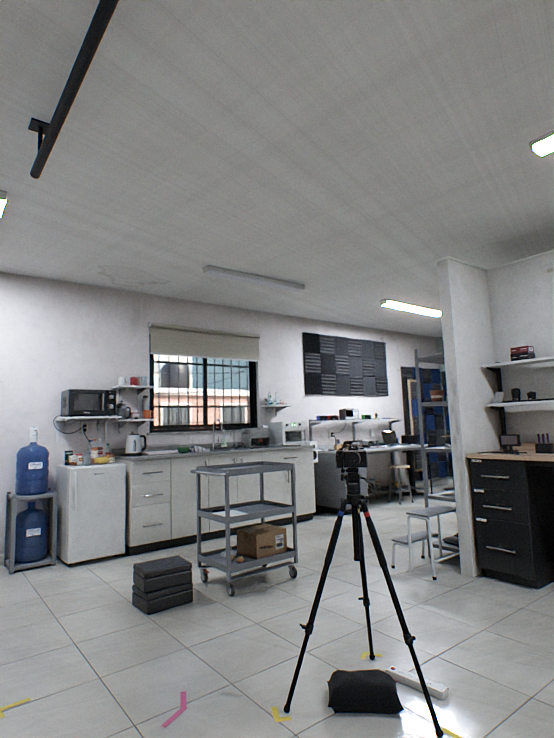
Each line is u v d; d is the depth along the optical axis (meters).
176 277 4.721
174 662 2.302
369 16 1.753
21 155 2.561
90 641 2.562
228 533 3.196
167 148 2.540
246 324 6.049
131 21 1.742
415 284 5.229
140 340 5.145
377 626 2.635
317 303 5.920
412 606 2.903
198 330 5.546
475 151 2.662
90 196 3.034
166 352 5.297
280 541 3.572
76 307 4.769
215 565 3.296
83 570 3.869
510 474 3.247
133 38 1.818
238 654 2.363
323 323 6.908
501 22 1.799
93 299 4.884
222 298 5.549
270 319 6.303
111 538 4.165
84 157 2.599
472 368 3.727
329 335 6.925
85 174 2.772
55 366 4.580
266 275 4.748
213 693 2.024
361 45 1.887
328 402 6.780
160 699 1.992
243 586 3.361
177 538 4.569
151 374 5.241
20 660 2.373
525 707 1.858
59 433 4.531
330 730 1.756
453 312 3.653
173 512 4.519
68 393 4.307
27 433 4.362
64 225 3.448
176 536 4.509
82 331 4.777
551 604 2.865
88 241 3.753
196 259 4.233
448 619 2.697
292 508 3.558
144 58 1.918
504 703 1.888
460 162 2.771
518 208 3.407
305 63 1.972
